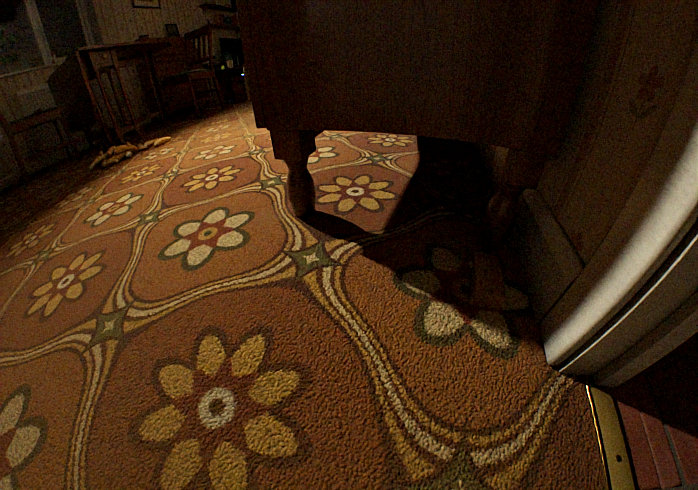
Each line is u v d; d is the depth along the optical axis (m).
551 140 0.228
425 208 0.465
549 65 0.185
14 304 0.254
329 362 0.230
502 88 0.218
